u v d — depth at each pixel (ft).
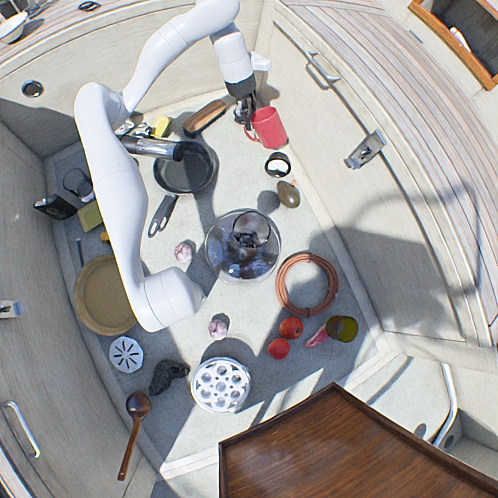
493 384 1.680
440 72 1.581
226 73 1.446
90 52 1.437
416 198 1.339
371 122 1.403
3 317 0.982
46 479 0.640
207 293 2.189
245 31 1.985
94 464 1.099
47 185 2.147
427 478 0.610
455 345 1.413
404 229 1.613
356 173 1.868
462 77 1.577
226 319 2.164
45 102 1.592
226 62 1.356
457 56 1.492
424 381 2.301
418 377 2.301
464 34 1.560
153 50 1.071
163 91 2.349
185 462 1.783
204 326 2.120
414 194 1.342
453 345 1.434
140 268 1.258
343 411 1.473
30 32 1.046
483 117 1.591
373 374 2.239
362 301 2.398
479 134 1.452
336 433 1.274
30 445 0.702
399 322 2.045
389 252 1.871
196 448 1.836
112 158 1.121
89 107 1.097
